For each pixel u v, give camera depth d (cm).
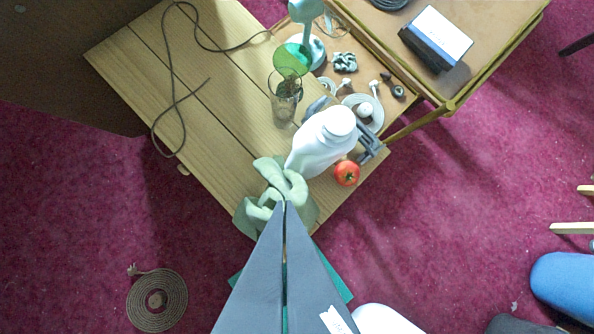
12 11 37.0
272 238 13.9
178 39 53.7
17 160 97.4
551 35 131.9
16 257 91.3
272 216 15.6
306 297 10.7
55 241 93.4
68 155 99.4
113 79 50.8
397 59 38.7
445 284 103.0
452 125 116.9
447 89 40.1
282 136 51.7
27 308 88.6
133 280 93.2
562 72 128.1
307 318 9.9
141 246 95.6
